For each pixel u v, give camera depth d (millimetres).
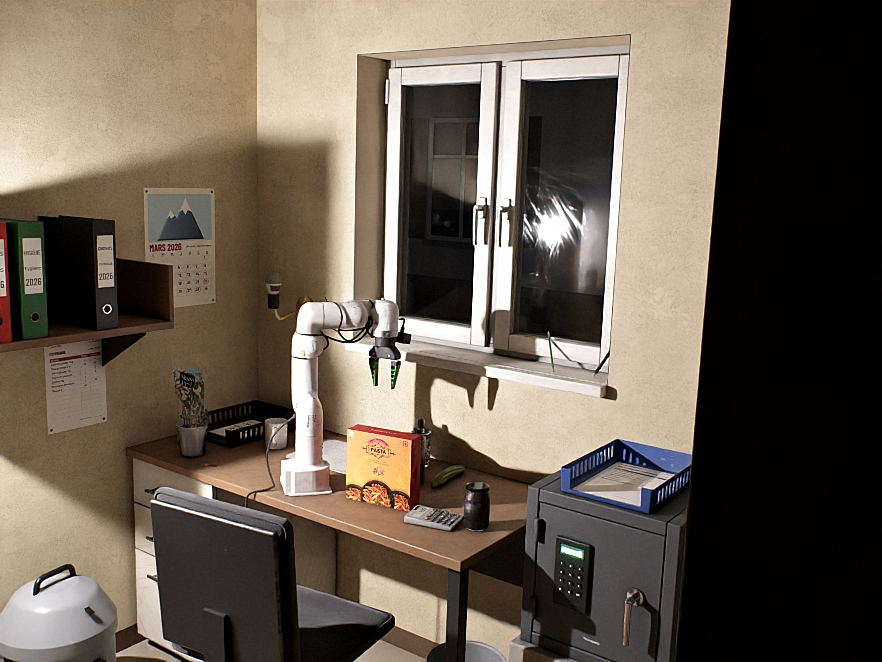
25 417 2711
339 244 3134
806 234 383
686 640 439
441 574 3034
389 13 2882
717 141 2300
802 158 380
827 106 372
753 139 392
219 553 2114
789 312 391
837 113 370
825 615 398
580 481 2348
